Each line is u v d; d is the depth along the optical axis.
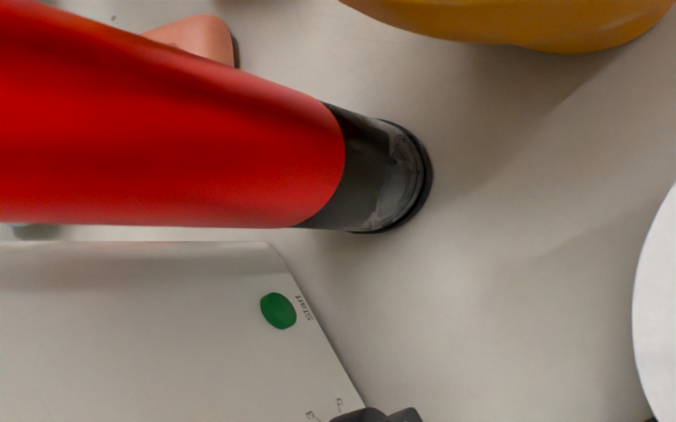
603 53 0.231
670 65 0.220
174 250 0.218
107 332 0.171
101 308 0.175
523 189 0.244
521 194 0.244
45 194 0.112
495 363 0.247
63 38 0.106
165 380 0.178
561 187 0.238
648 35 0.224
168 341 0.189
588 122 0.234
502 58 0.248
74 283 0.172
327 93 0.282
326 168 0.187
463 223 0.254
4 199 0.106
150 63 0.127
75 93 0.107
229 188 0.154
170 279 0.206
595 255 0.232
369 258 0.271
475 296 0.251
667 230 0.131
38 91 0.100
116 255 0.193
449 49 0.258
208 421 0.181
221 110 0.144
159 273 0.204
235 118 0.148
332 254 0.278
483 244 0.250
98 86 0.111
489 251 0.249
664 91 0.221
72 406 0.147
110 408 0.156
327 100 0.282
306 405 0.223
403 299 0.264
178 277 0.210
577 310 0.234
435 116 0.260
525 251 0.243
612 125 0.230
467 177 0.254
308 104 0.186
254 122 0.155
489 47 0.251
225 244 0.248
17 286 0.155
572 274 0.235
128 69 0.119
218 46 0.285
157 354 0.182
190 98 0.135
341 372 0.255
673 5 0.219
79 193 0.118
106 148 0.116
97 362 0.162
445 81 0.259
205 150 0.140
